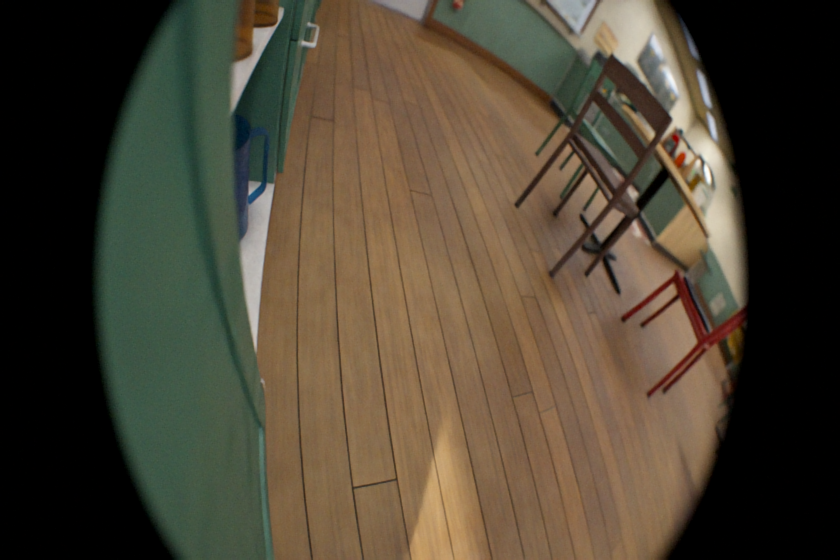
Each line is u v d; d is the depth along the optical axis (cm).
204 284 12.9
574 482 76.1
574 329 117.4
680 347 203.8
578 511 70.9
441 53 257.5
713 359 313.8
